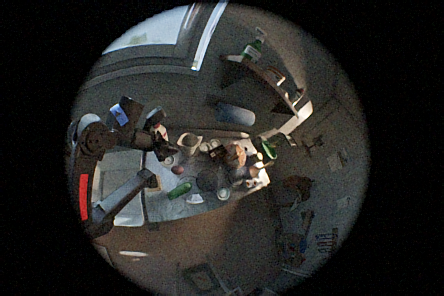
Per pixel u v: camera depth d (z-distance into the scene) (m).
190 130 0.575
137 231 0.530
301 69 0.201
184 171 0.483
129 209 0.372
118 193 0.129
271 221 1.371
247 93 0.421
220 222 1.092
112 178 0.392
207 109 0.478
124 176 0.475
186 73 0.229
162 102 0.330
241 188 0.572
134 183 0.200
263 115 0.652
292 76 0.276
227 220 1.145
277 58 0.188
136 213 0.390
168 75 0.222
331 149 0.554
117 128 0.083
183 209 0.370
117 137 0.081
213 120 0.583
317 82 0.242
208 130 0.636
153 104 0.314
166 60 0.166
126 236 0.383
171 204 0.358
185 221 0.929
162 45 0.094
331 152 0.557
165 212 0.322
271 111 0.601
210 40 0.128
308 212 0.767
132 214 0.365
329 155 0.593
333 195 0.439
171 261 0.468
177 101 0.362
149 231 0.623
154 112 0.141
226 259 0.715
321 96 0.384
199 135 0.659
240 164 0.589
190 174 0.489
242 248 0.895
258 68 0.143
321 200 0.634
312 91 0.356
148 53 0.096
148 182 0.268
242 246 0.920
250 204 1.448
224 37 0.119
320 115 0.638
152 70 0.157
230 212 1.239
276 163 1.642
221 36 0.114
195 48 0.158
